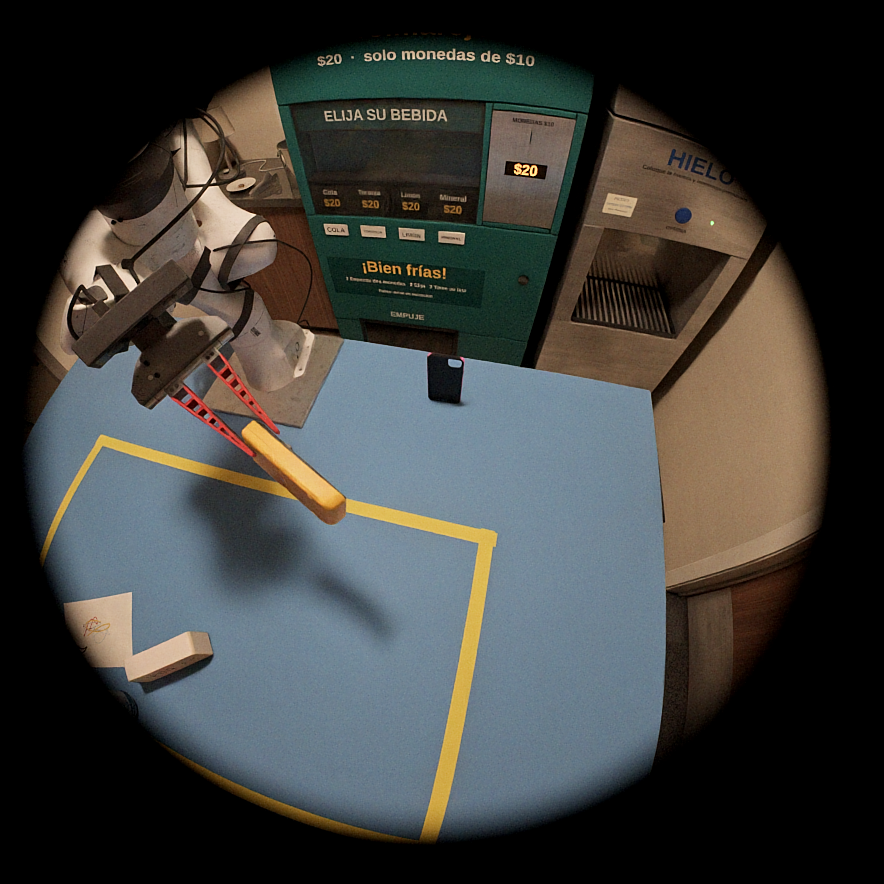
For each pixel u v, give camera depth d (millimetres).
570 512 710
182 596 638
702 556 1212
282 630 610
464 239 1164
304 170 1050
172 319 358
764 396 1017
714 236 955
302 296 1958
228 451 801
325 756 508
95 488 757
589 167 1023
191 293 606
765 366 1022
